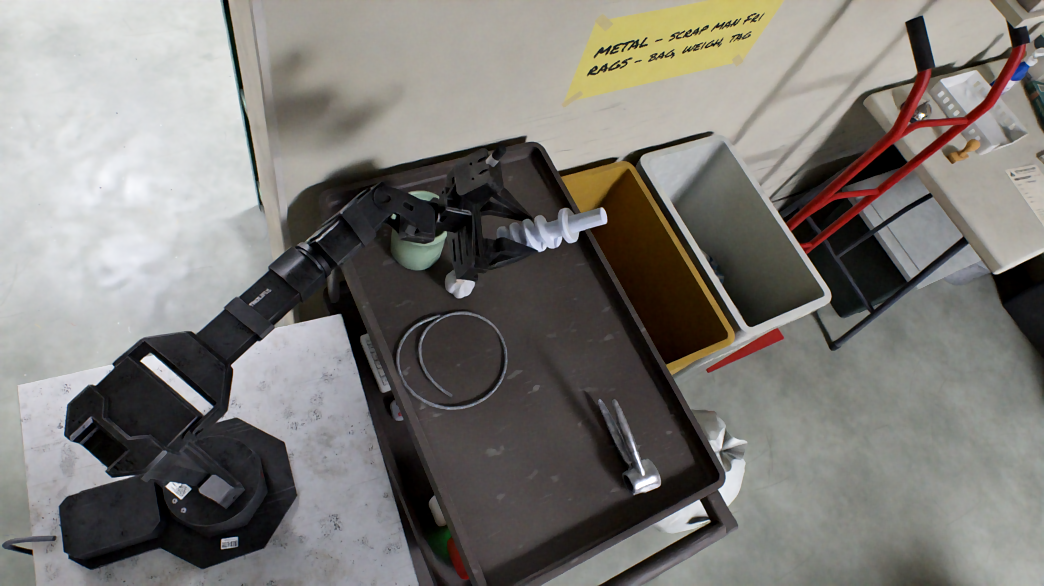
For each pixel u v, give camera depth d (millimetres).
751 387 2272
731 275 1804
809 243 2122
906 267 2161
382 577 1001
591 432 1109
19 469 1642
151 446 593
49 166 1995
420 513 1339
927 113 1885
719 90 1536
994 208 1838
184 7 2372
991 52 2148
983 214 1816
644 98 1415
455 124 1195
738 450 1720
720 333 1459
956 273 2668
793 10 1368
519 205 863
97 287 1877
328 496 1031
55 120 2064
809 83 1727
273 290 681
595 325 1200
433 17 945
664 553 1029
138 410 604
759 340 2358
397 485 1331
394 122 1113
